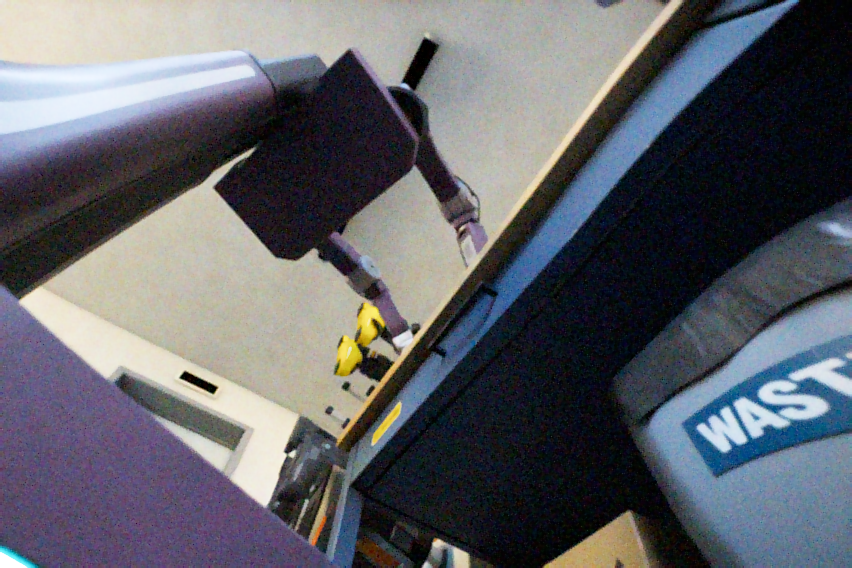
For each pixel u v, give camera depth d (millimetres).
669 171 446
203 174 743
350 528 809
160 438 191
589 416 652
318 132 920
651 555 384
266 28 1945
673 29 481
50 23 2125
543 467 733
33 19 2136
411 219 2340
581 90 1840
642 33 1713
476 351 628
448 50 1860
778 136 421
